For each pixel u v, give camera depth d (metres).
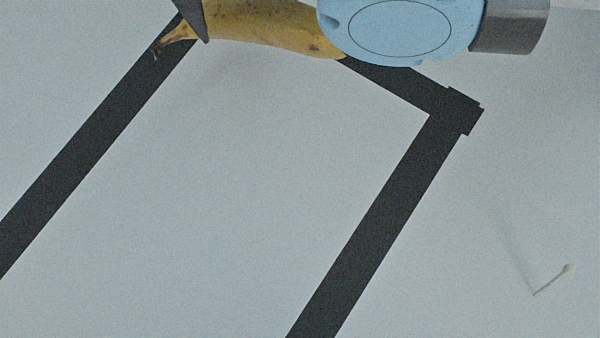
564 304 0.618
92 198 0.637
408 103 0.683
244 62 0.693
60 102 0.670
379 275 0.621
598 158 0.670
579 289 0.623
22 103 0.668
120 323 0.598
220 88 0.681
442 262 0.628
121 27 0.702
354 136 0.669
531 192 0.655
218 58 0.693
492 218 0.644
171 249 0.623
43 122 0.662
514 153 0.668
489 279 0.624
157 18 0.707
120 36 0.698
